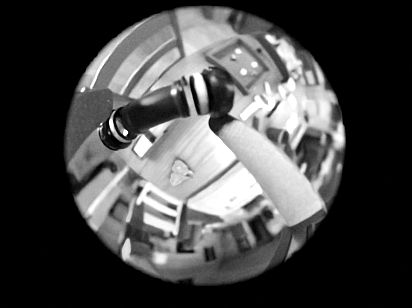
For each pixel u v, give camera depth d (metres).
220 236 3.046
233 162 0.329
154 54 0.133
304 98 0.236
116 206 1.049
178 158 0.290
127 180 0.731
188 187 0.352
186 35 0.421
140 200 0.350
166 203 1.490
